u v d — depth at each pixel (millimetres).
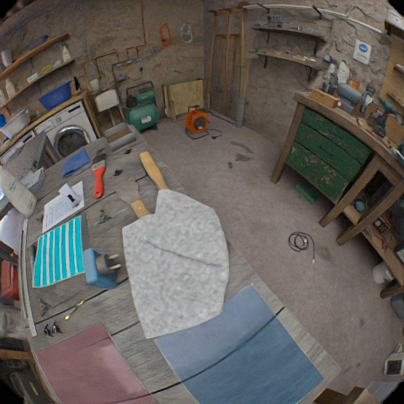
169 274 248
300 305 774
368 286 717
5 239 957
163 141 1949
